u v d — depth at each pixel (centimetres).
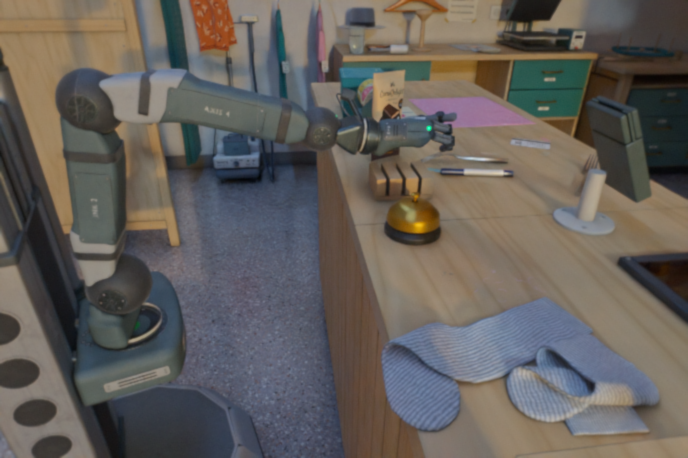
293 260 229.9
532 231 69.3
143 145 214.1
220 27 277.8
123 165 75.9
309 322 188.6
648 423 39.3
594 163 95.2
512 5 292.7
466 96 148.8
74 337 87.5
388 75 88.9
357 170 90.7
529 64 280.5
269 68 313.2
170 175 327.1
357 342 86.2
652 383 42.2
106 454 93.3
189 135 297.1
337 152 100.0
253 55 292.7
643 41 336.5
